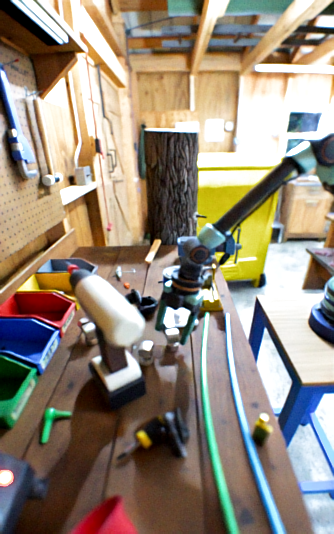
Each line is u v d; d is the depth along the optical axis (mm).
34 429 432
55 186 1024
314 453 1118
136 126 3479
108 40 2126
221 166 1733
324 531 852
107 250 1203
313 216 3436
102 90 1961
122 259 1103
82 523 300
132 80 3130
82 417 454
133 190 3241
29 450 398
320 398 1120
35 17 532
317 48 2412
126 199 3206
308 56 2598
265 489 333
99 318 344
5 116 698
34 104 805
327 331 654
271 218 2095
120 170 2854
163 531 302
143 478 361
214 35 2788
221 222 479
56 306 736
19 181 776
